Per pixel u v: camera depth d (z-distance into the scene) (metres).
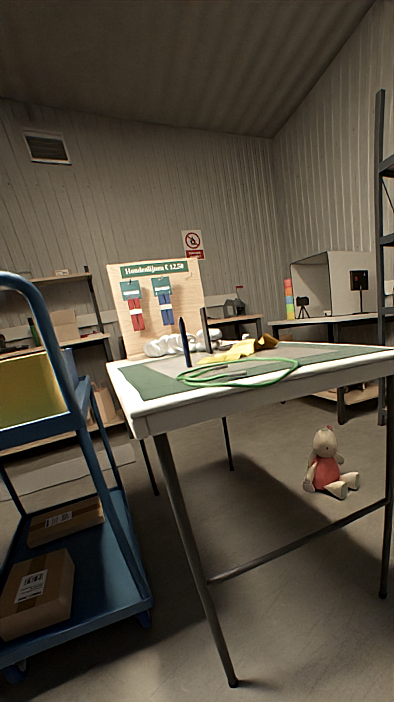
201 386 0.501
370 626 0.852
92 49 1.896
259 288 3.503
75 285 2.715
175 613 0.990
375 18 1.869
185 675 0.790
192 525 1.440
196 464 2.052
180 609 1.004
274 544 1.249
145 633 0.927
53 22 1.731
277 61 2.131
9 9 1.639
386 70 1.888
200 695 0.737
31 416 0.616
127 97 2.261
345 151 2.314
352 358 0.599
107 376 3.106
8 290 2.502
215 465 2.001
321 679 0.736
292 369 0.528
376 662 0.752
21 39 1.800
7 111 2.181
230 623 0.933
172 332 1.404
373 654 0.773
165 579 1.140
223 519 1.454
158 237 2.876
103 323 2.910
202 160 2.803
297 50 2.073
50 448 2.830
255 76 2.225
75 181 2.458
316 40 2.025
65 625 0.778
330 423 2.427
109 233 2.692
